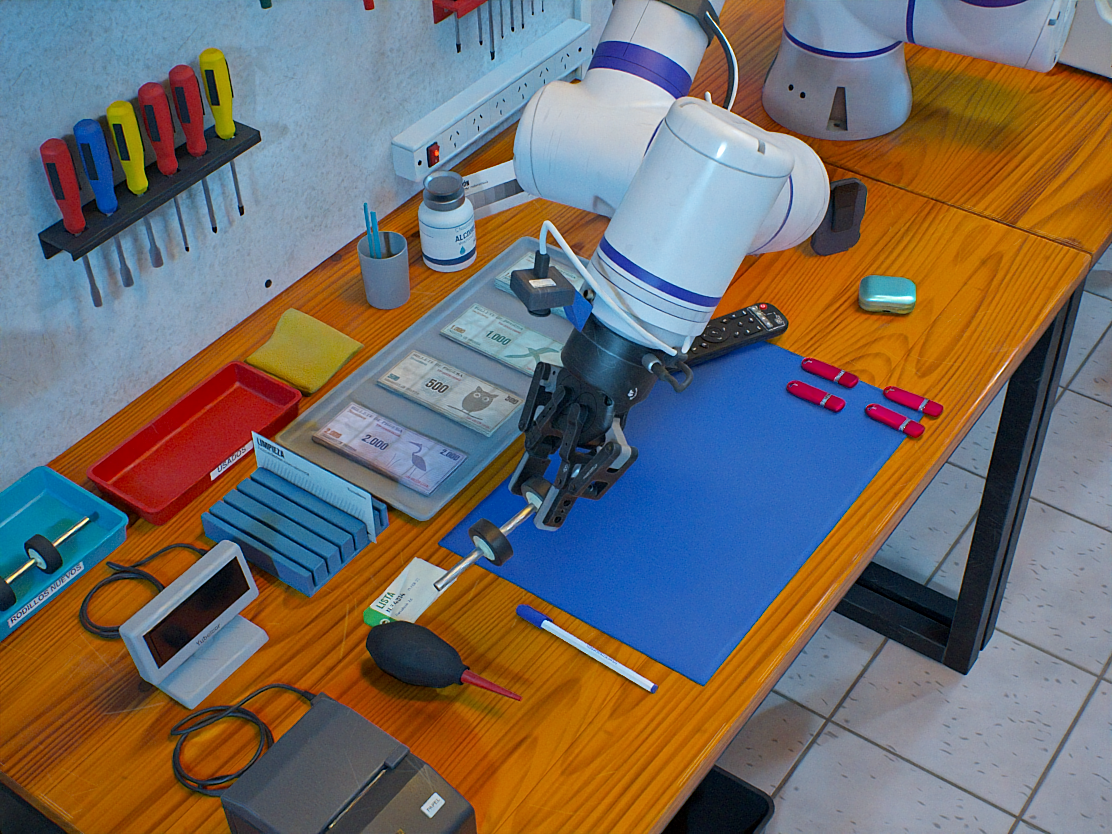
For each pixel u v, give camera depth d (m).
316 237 1.779
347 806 1.160
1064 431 2.667
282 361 1.657
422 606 1.400
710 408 1.591
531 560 1.440
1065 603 2.375
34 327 1.473
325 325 1.690
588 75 1.257
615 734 1.290
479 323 1.698
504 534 1.188
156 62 1.469
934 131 1.984
